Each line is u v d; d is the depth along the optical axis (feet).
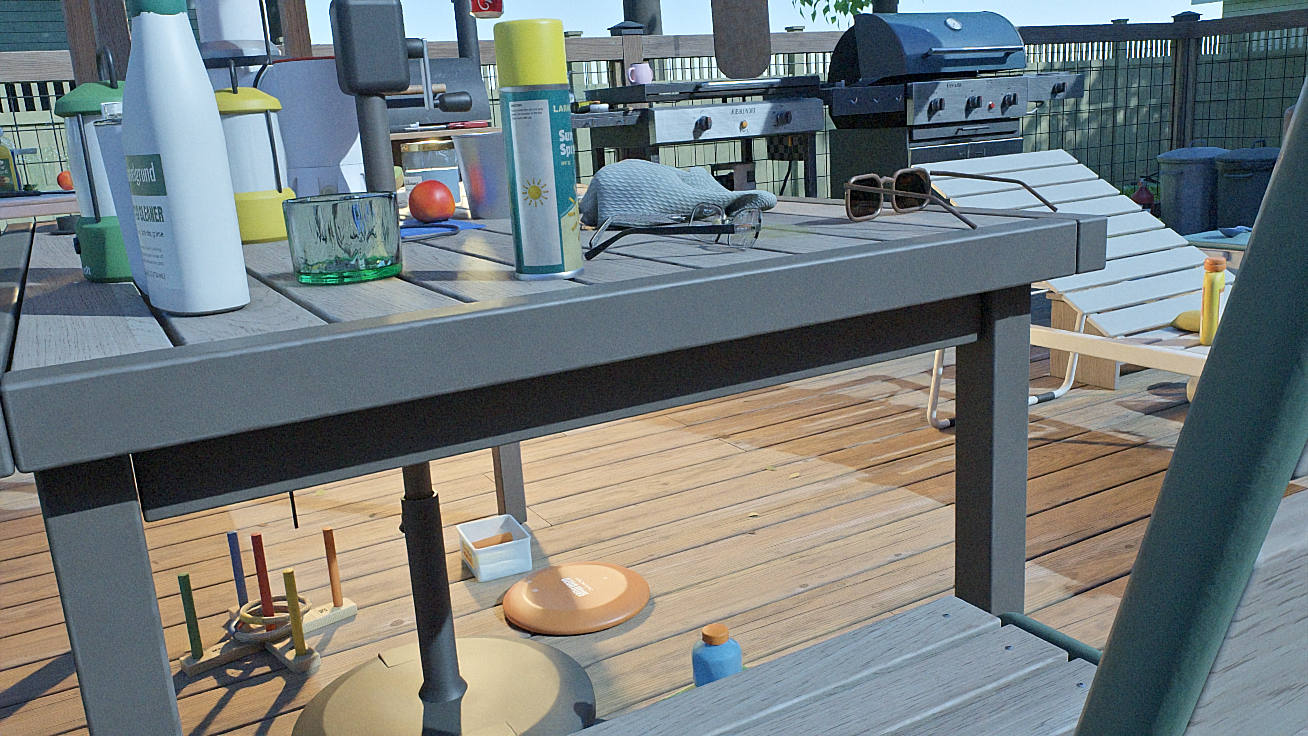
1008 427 3.250
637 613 6.032
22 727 5.290
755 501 7.679
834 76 14.774
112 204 2.999
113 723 2.098
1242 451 0.556
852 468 8.232
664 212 3.552
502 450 7.316
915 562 6.500
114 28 4.705
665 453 8.894
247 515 8.074
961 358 3.281
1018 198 8.505
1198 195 18.314
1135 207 8.805
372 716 4.853
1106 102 40.570
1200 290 8.572
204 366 1.927
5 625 6.452
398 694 5.011
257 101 3.824
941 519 7.134
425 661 4.910
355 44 4.209
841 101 13.049
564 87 2.485
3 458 1.794
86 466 1.993
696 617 5.984
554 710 4.846
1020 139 14.677
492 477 8.575
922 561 6.508
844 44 14.480
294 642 5.677
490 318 2.187
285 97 4.539
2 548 7.720
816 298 2.603
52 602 6.737
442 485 8.457
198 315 2.364
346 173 4.603
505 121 2.494
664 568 6.652
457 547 7.196
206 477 2.145
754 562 6.655
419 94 10.737
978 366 3.224
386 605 6.385
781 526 7.194
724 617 5.970
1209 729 0.706
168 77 2.243
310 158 4.566
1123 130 41.342
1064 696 2.382
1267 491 0.563
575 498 7.981
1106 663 0.658
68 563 2.007
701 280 2.429
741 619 5.922
